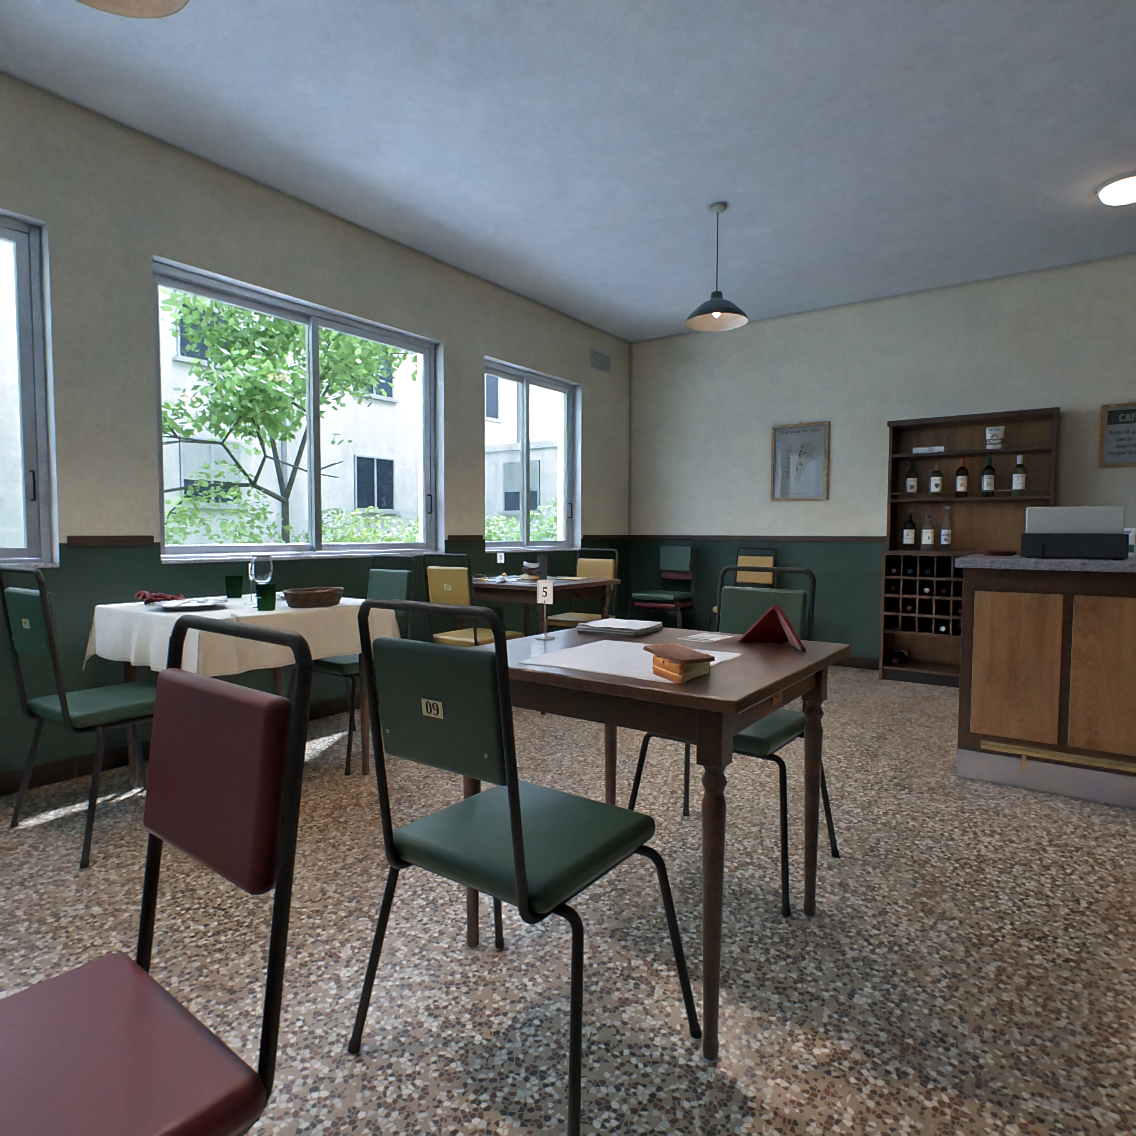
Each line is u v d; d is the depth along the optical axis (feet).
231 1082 2.452
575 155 10.844
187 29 8.149
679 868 7.241
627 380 21.474
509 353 17.007
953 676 15.823
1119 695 8.925
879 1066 4.561
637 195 12.124
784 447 18.900
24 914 6.332
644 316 18.909
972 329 16.277
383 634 9.689
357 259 13.367
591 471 20.048
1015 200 12.259
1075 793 9.229
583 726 12.528
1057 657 9.287
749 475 19.526
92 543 9.896
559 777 9.917
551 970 5.548
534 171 11.329
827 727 12.517
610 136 10.321
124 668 9.323
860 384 17.743
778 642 6.288
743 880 6.996
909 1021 4.982
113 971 3.067
